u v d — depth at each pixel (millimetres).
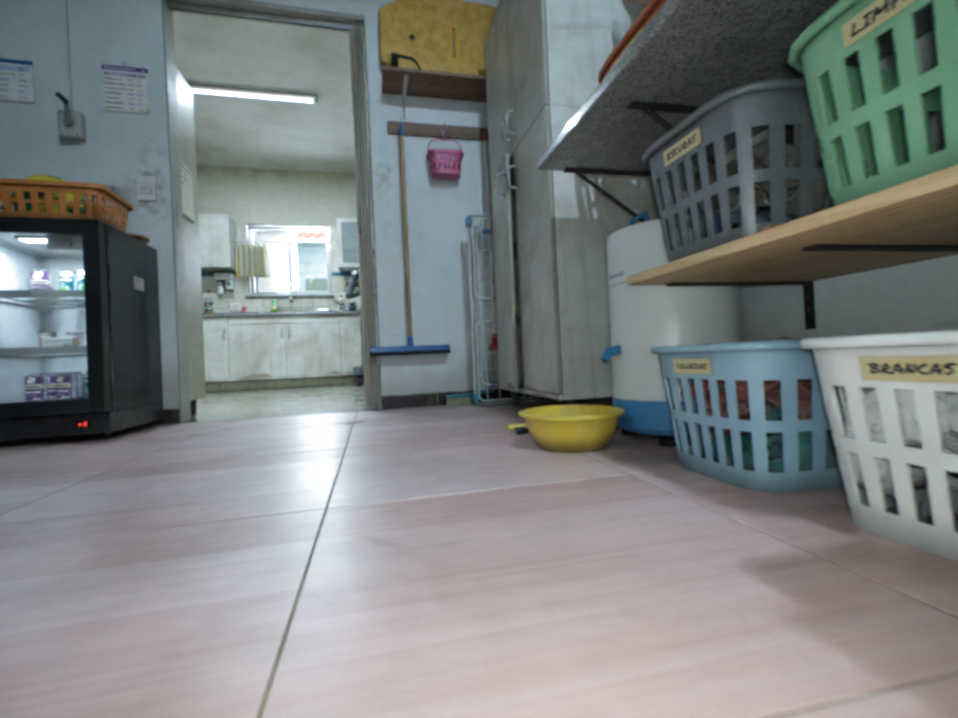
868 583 497
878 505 611
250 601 514
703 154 871
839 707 331
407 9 2525
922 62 944
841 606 455
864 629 418
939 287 928
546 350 1762
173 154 2355
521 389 2081
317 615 478
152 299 2206
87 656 431
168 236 2311
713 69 1010
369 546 649
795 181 866
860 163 620
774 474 808
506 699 350
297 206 5970
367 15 2554
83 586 573
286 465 1205
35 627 486
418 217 2594
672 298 1202
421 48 2538
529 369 1963
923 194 515
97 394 1783
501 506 796
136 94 2288
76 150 2233
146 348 2127
